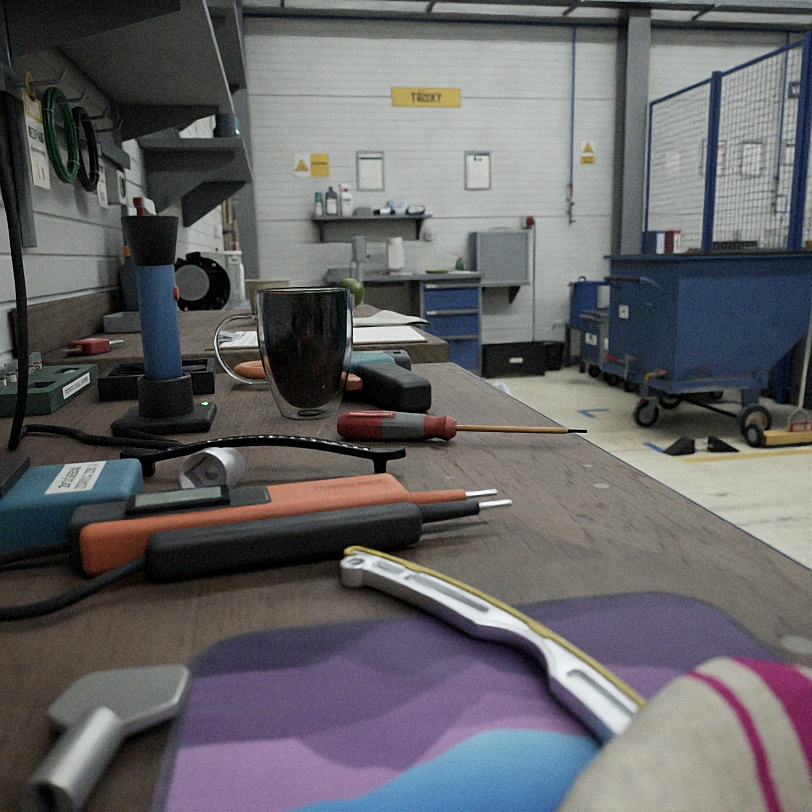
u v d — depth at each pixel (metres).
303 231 6.194
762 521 2.762
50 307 1.067
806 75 4.416
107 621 0.296
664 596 0.303
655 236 6.447
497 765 0.205
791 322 3.870
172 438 0.602
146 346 0.625
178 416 0.630
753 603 0.298
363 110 6.091
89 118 1.222
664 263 3.850
